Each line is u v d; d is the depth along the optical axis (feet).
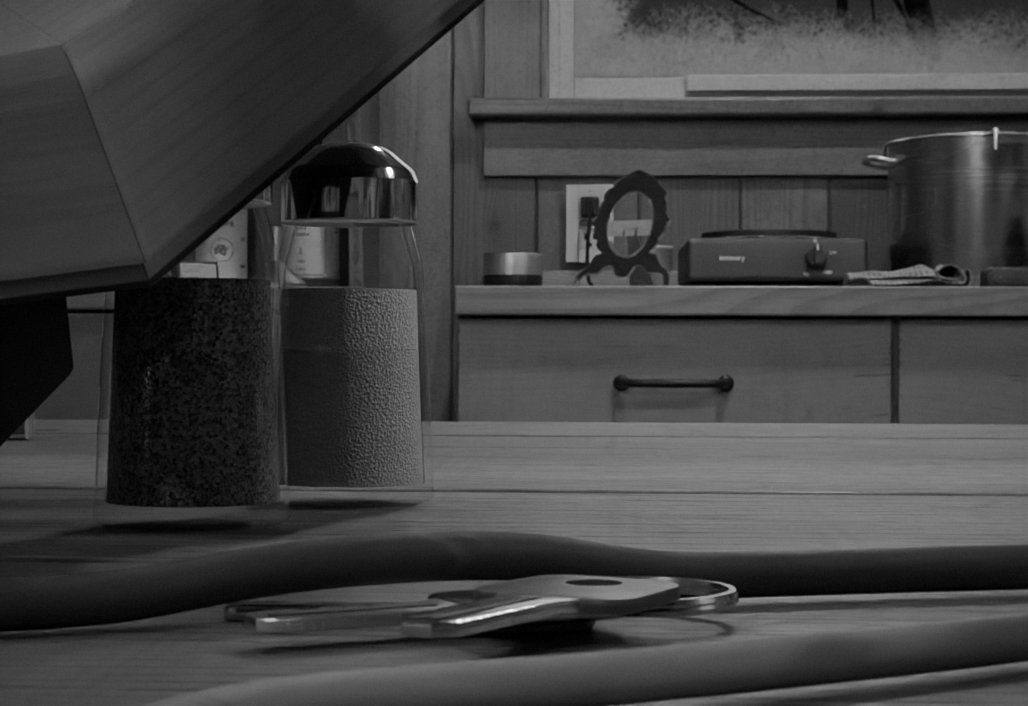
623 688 0.668
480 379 8.273
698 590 0.930
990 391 8.159
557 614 0.807
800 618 0.922
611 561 0.944
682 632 0.874
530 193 9.986
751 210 9.926
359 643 0.838
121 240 1.029
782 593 0.975
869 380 8.186
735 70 10.163
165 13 1.067
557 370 8.255
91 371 8.494
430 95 10.007
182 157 1.066
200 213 1.077
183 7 1.081
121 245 1.030
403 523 1.445
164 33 1.061
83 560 1.168
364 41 1.253
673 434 3.034
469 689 0.641
